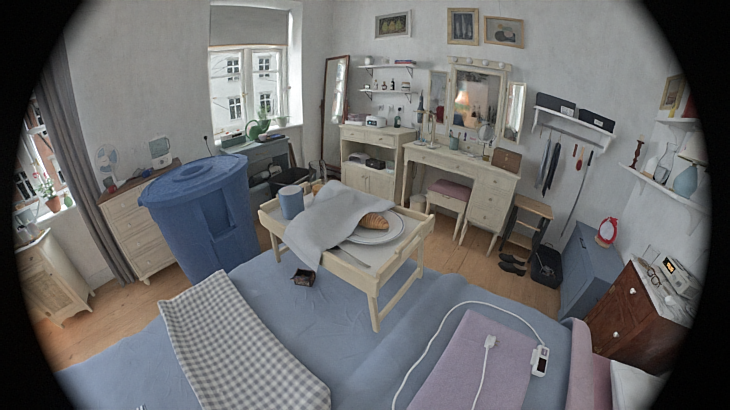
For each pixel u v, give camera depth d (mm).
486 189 1478
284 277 761
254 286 716
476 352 465
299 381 402
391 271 485
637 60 463
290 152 2092
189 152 1533
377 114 2350
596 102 871
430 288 735
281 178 1917
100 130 753
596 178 1087
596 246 961
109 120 795
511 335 491
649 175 522
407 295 715
